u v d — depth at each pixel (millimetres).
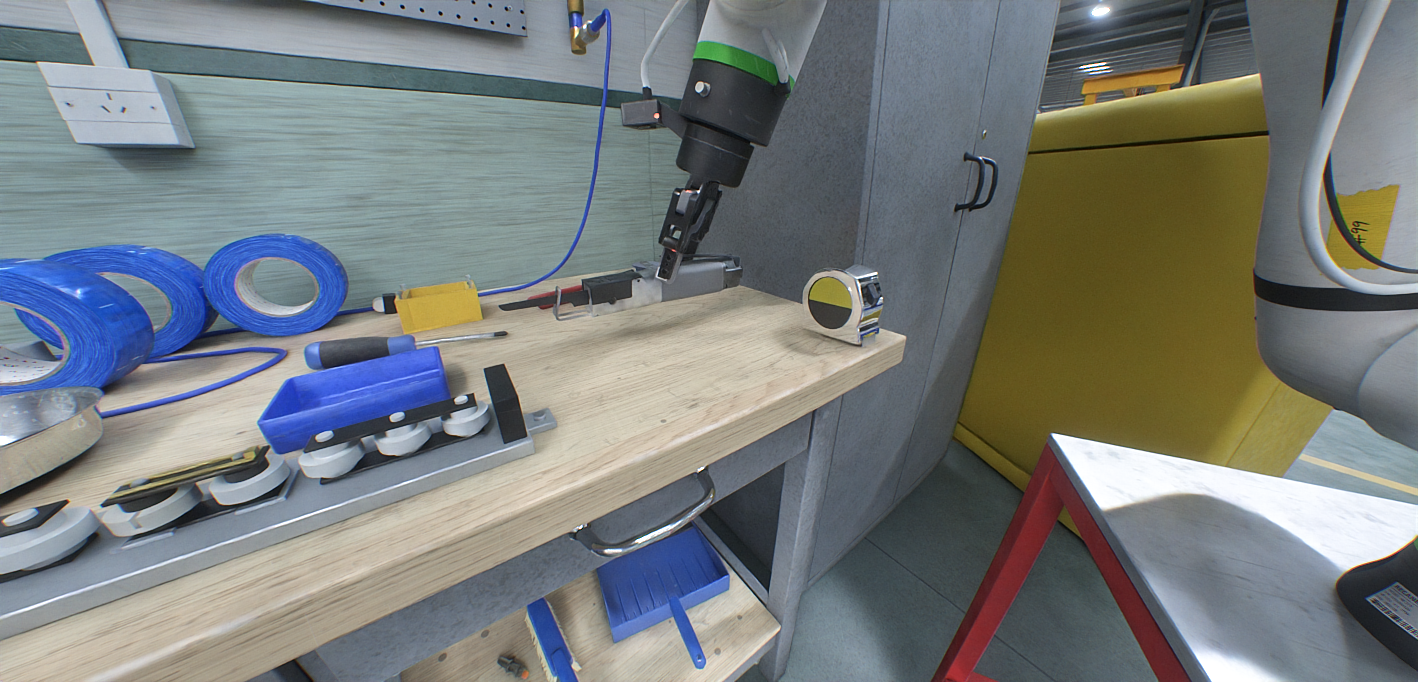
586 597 701
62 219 383
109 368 297
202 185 445
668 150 844
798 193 656
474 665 580
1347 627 227
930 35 552
